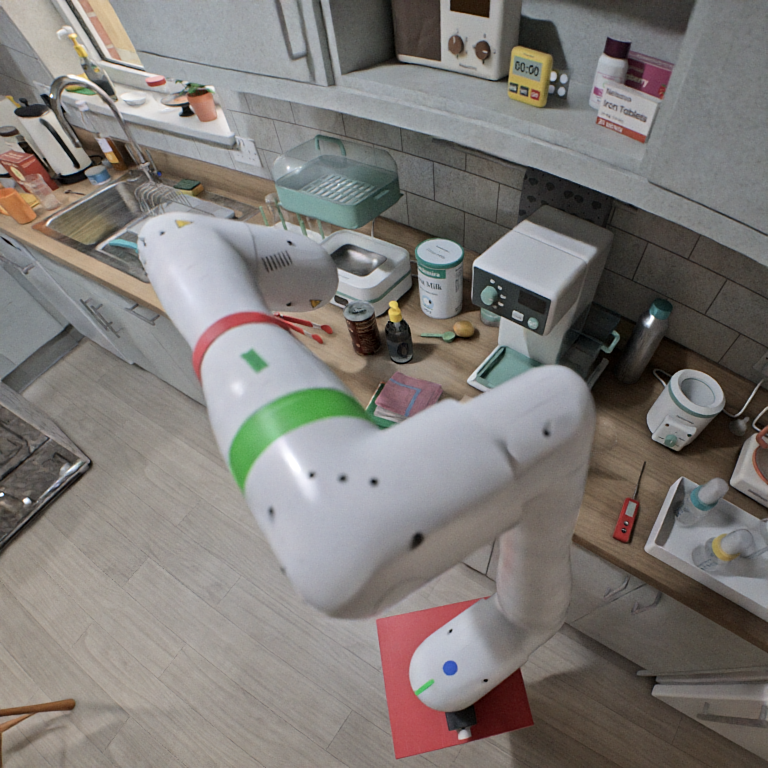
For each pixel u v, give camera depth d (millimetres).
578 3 506
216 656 1492
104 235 1348
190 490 1759
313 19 473
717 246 732
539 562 454
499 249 672
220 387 276
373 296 965
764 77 331
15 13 1054
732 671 1027
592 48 550
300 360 291
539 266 660
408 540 250
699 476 910
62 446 1587
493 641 590
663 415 880
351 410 287
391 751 1419
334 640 1558
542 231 708
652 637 1140
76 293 1393
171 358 1419
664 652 1192
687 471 912
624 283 906
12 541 1583
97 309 1315
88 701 1372
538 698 1534
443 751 1434
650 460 915
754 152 391
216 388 279
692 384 875
